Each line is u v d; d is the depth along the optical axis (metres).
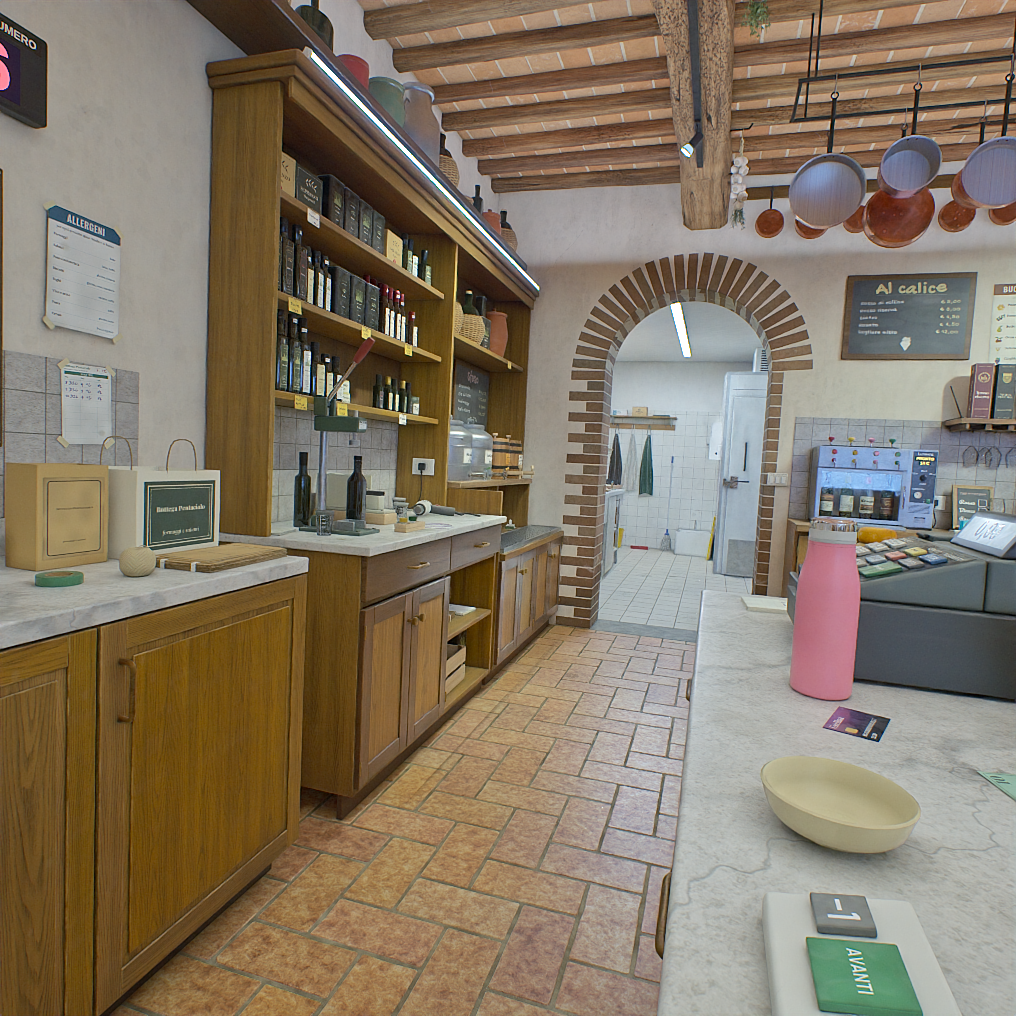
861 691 0.850
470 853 2.007
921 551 0.972
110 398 1.853
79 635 1.155
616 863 1.994
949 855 0.488
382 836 2.072
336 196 2.505
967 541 0.976
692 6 2.264
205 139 2.133
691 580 7.092
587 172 4.481
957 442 4.044
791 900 0.395
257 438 2.148
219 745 1.516
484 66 3.333
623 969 1.577
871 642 0.875
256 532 2.166
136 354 1.938
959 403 4.037
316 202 2.420
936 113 3.552
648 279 4.549
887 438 4.156
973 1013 0.344
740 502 7.441
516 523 4.857
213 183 2.153
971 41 2.857
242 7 2.034
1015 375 3.798
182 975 1.492
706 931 0.394
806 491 4.309
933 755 0.664
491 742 2.802
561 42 3.002
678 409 9.495
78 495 1.504
